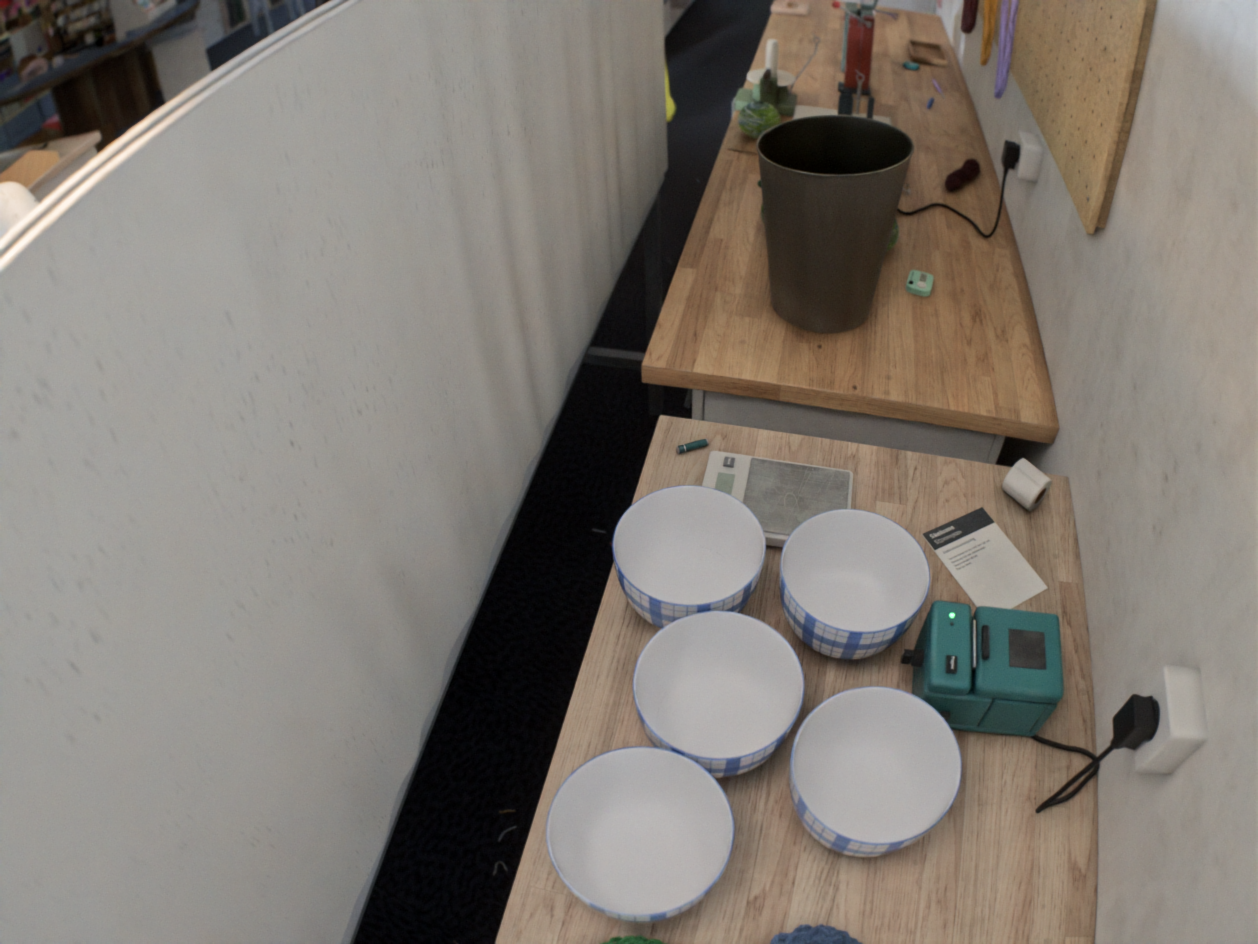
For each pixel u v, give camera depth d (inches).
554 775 32.11
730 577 37.87
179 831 19.08
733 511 37.16
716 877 25.14
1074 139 41.25
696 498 37.66
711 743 32.44
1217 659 22.45
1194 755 22.42
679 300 53.95
